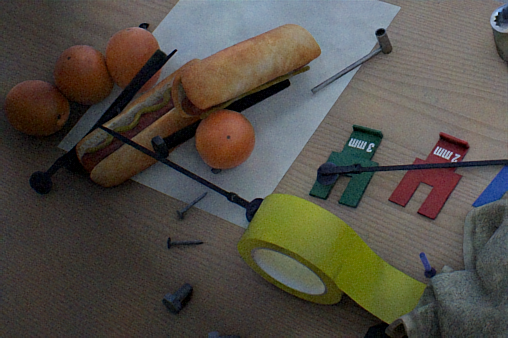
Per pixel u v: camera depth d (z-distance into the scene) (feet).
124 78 3.705
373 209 3.291
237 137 3.367
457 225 3.191
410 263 3.146
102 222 3.488
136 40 3.697
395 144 3.427
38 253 3.466
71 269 3.398
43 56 4.040
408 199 3.279
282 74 3.532
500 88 3.475
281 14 3.902
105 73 3.727
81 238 3.466
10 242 3.519
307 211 2.967
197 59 3.654
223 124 3.367
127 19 4.066
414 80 3.574
